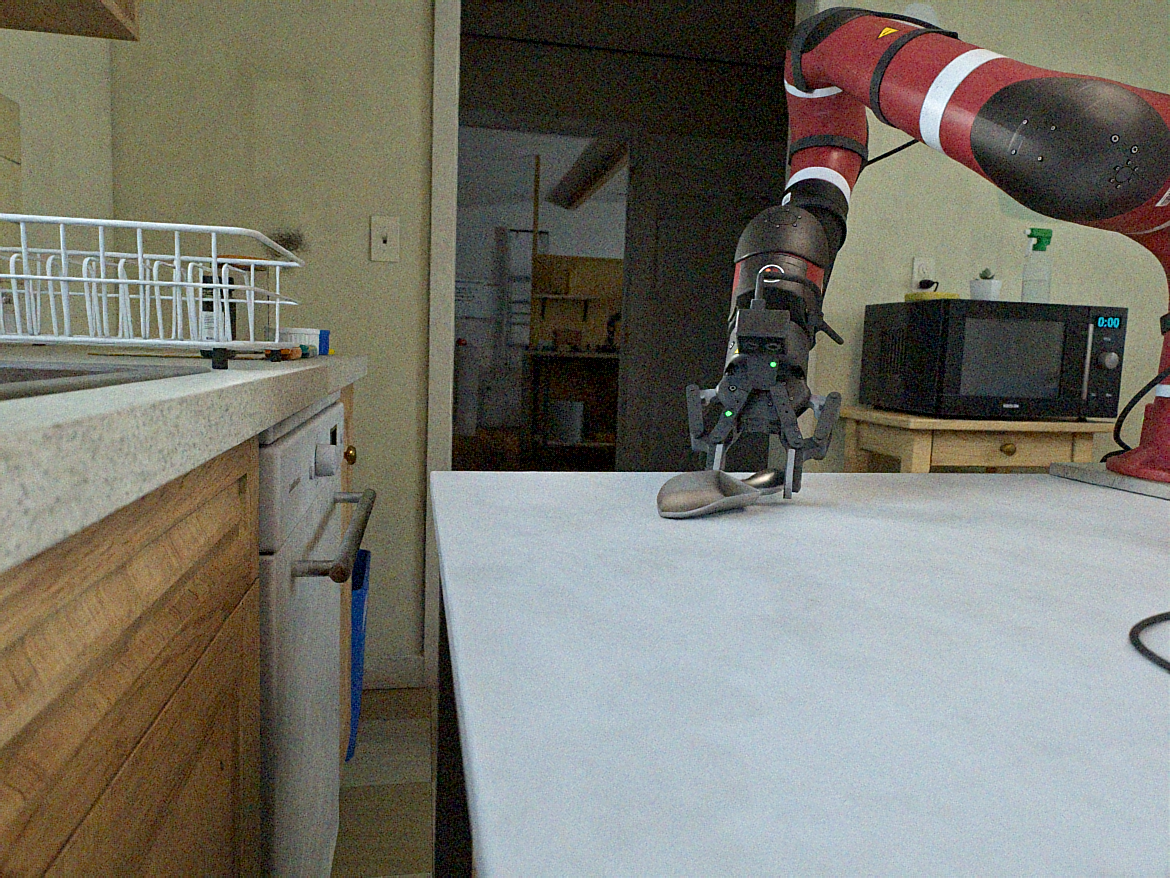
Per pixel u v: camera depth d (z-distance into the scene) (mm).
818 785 237
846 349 2360
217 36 1969
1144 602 435
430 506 2171
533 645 340
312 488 967
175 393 425
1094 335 1991
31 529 253
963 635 372
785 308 748
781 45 3968
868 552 524
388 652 2207
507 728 266
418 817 1620
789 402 704
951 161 2358
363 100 2045
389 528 2172
